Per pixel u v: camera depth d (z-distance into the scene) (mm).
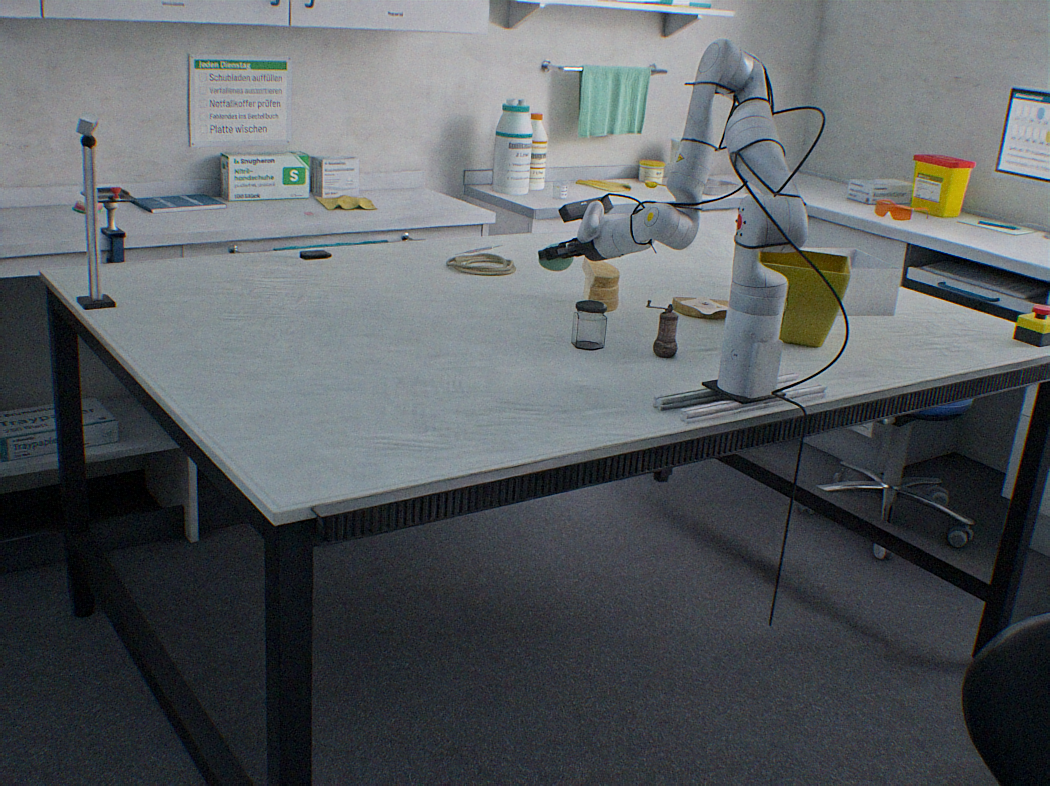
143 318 2138
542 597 2932
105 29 2876
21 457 2766
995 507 3687
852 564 3234
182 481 3042
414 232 3156
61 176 2931
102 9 2559
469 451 1656
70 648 2546
